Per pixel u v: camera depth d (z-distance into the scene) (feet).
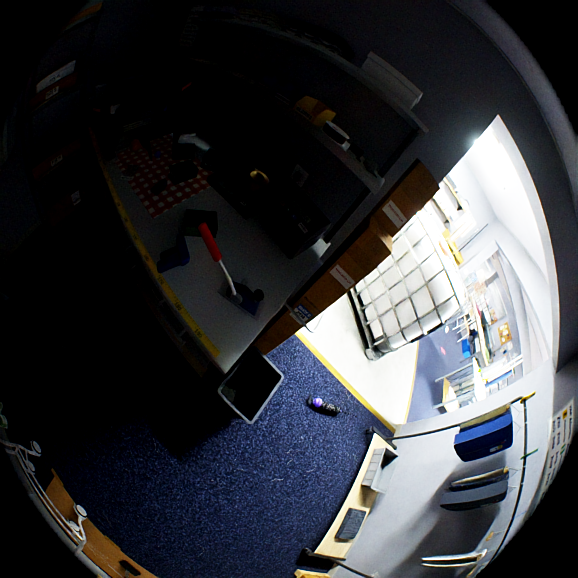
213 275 2.198
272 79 2.138
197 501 2.537
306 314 3.021
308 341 5.921
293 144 3.000
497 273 17.883
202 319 1.920
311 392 5.210
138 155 2.348
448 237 8.319
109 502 1.291
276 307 2.416
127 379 3.113
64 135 1.747
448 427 3.220
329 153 2.776
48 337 2.028
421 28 0.795
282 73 2.321
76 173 2.917
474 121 1.188
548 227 0.775
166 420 3.214
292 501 3.396
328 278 2.463
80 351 2.598
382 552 1.886
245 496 3.079
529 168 0.775
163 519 1.848
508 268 6.651
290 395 4.905
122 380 3.028
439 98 1.366
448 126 1.512
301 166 3.147
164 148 2.698
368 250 2.002
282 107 1.974
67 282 2.866
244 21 1.370
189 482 2.723
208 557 1.653
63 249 2.982
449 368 10.319
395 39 1.164
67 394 1.936
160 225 2.103
